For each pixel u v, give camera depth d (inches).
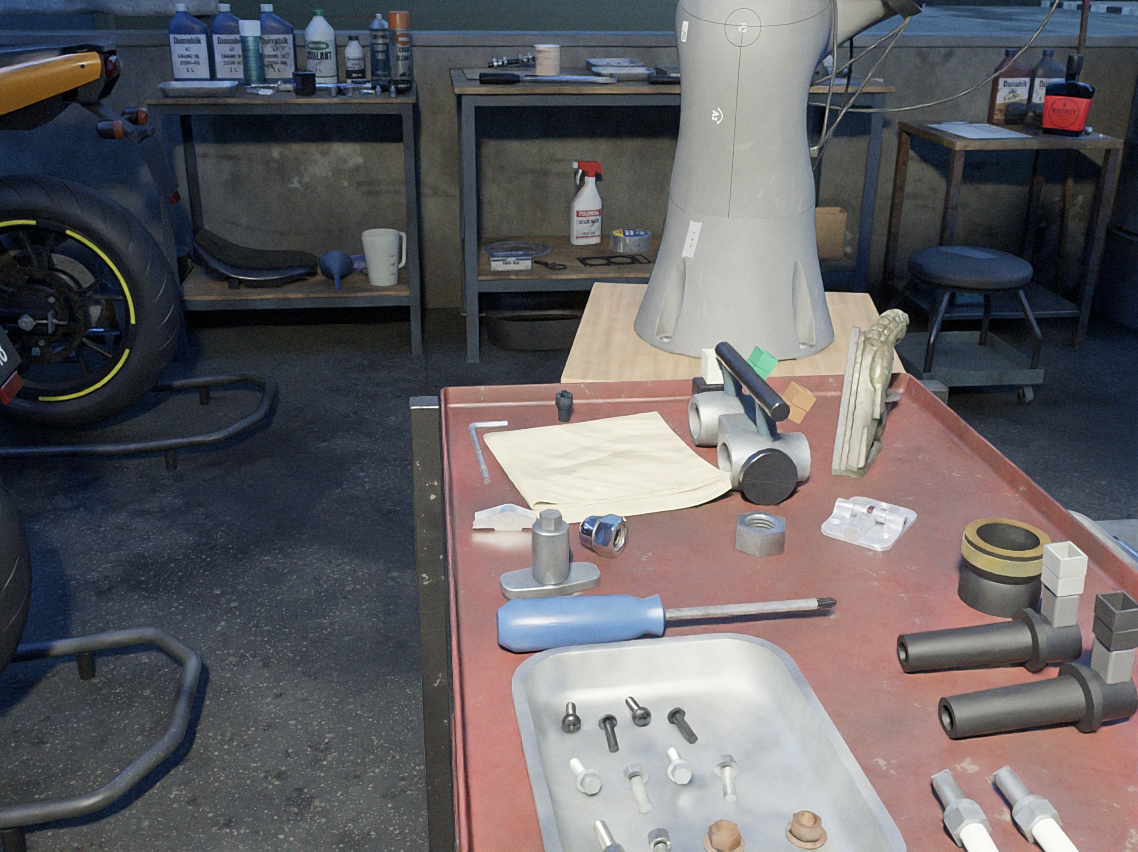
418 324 136.72
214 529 96.46
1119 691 21.69
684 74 48.87
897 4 47.90
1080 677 21.79
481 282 132.66
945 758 21.34
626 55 146.67
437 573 38.45
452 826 42.48
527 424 36.12
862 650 24.61
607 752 21.22
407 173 129.99
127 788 62.32
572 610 24.14
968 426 34.49
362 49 138.77
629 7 410.67
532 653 24.38
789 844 19.08
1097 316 155.76
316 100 125.54
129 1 135.28
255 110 125.57
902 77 151.80
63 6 137.58
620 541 28.46
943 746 21.66
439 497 37.41
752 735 21.72
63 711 73.39
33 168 143.46
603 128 149.76
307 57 137.41
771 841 19.14
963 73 152.54
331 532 96.17
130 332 108.50
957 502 31.29
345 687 76.07
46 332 104.86
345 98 126.19
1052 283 165.37
